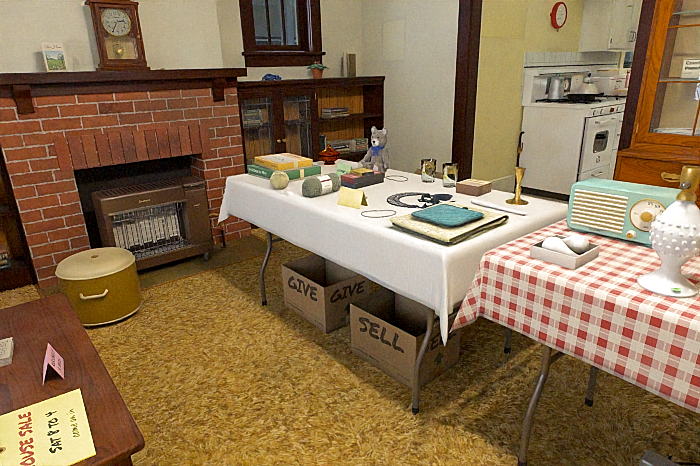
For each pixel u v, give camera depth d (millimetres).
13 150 2701
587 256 1279
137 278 2614
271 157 2504
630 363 1110
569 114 4295
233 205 2501
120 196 2850
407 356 1906
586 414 1782
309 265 2698
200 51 3410
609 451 1608
